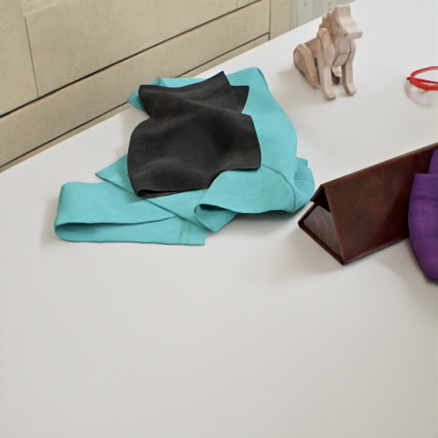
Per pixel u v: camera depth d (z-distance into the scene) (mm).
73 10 809
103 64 878
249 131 726
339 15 792
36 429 475
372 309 561
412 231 598
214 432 471
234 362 521
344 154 746
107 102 907
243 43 1074
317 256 615
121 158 741
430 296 571
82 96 870
